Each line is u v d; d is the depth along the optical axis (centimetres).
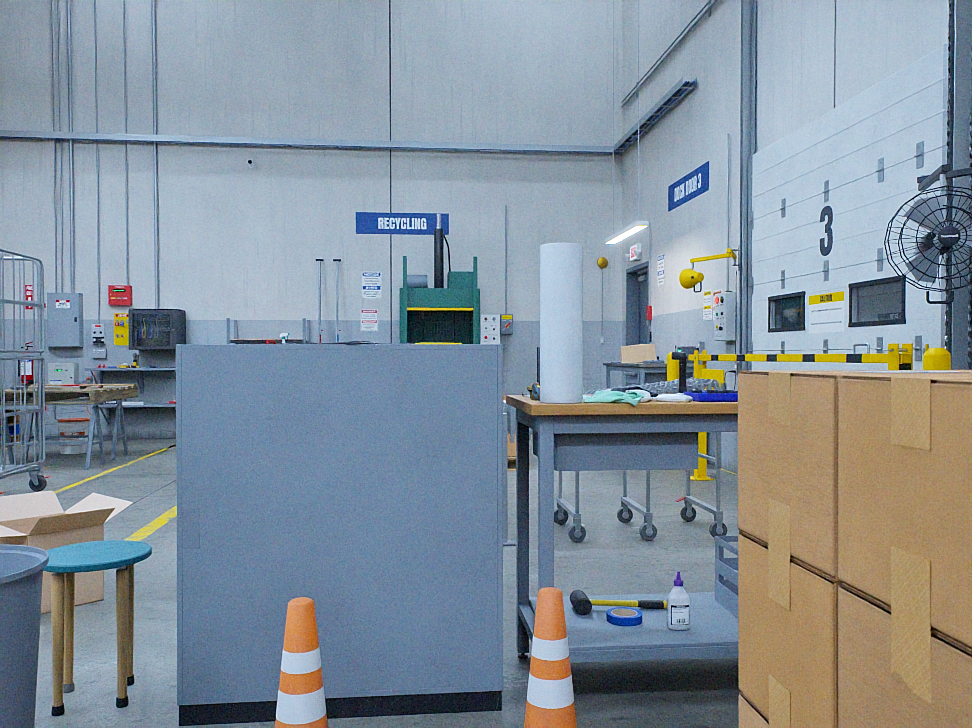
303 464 233.1
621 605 269.2
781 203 614.8
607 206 1085.8
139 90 1025.8
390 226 1057.9
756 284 659.2
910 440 91.6
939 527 87.0
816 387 112.2
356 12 1050.9
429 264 1063.5
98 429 785.6
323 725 192.3
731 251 662.7
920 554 90.2
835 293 539.3
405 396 235.7
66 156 1018.2
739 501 137.7
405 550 236.2
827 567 109.6
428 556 236.8
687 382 471.4
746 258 676.1
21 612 185.1
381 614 235.7
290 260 1046.1
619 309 1089.0
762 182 648.1
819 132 560.4
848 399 104.3
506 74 1070.6
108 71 1022.0
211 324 1037.4
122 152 1024.6
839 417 106.5
